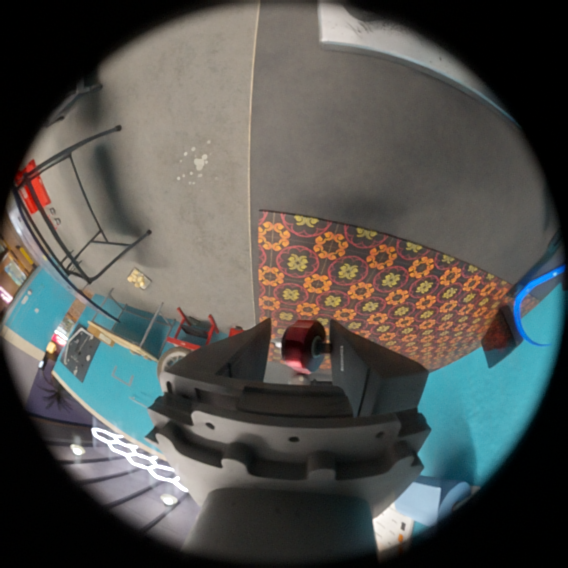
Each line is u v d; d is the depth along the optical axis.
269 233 0.170
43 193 0.787
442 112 0.057
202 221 1.202
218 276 1.662
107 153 0.724
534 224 0.068
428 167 0.094
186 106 0.587
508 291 0.153
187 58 0.357
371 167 0.109
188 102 0.570
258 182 0.134
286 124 0.096
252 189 0.140
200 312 2.317
